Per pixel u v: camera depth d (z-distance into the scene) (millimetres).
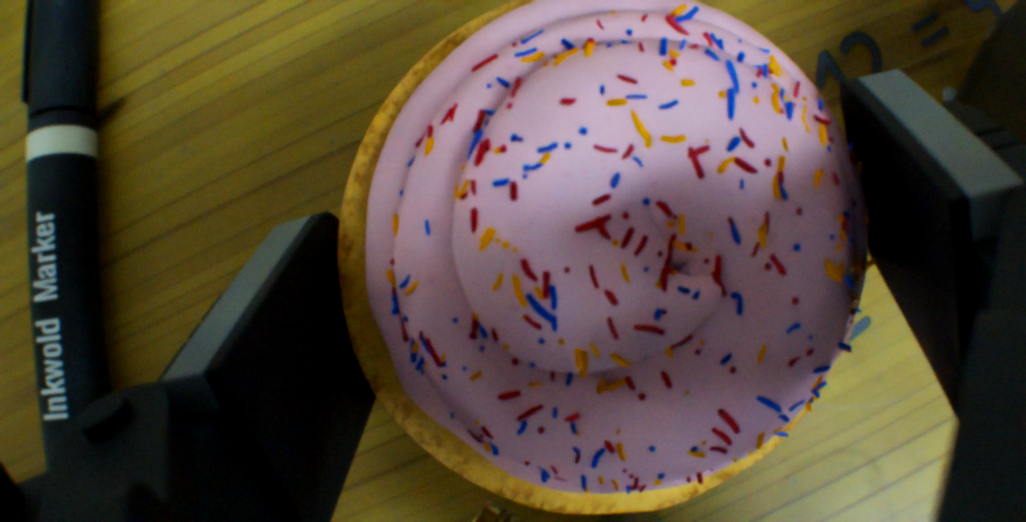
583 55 75
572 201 73
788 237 77
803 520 168
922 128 74
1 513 64
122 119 184
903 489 167
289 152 181
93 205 173
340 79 182
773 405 81
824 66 177
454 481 172
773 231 76
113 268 180
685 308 76
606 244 74
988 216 61
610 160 73
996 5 177
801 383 81
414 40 183
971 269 63
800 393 82
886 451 168
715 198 76
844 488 168
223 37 185
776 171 75
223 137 182
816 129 78
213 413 74
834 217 78
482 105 80
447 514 171
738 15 180
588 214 74
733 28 89
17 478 175
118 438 64
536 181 73
